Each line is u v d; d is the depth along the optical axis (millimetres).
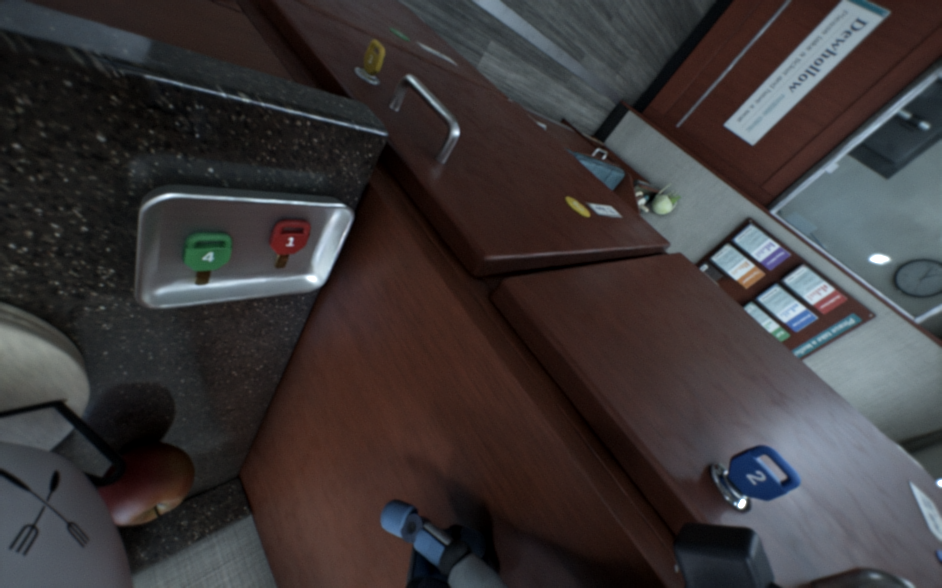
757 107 1859
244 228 245
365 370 318
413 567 205
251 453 526
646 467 202
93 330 241
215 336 310
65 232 190
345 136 242
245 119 200
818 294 1660
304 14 433
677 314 389
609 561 191
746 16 1848
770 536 206
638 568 181
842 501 286
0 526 143
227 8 323
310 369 383
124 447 351
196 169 204
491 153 441
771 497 203
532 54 1506
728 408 294
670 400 254
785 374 446
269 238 262
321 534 407
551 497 210
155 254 222
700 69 1991
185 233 224
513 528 230
